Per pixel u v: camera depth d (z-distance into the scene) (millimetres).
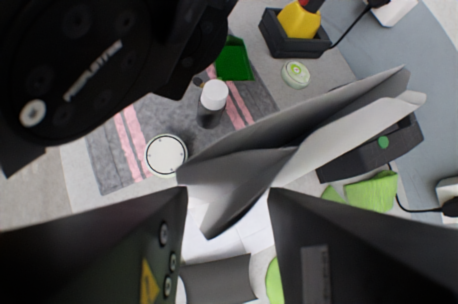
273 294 264
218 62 341
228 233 287
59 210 950
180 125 310
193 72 114
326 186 341
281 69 378
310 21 317
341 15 401
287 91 375
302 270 51
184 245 269
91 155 269
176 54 73
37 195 930
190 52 105
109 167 271
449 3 165
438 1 183
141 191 277
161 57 66
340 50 453
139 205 53
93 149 272
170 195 70
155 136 298
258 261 284
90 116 52
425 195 334
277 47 357
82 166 265
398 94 86
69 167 259
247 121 336
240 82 353
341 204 56
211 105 247
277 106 356
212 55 114
